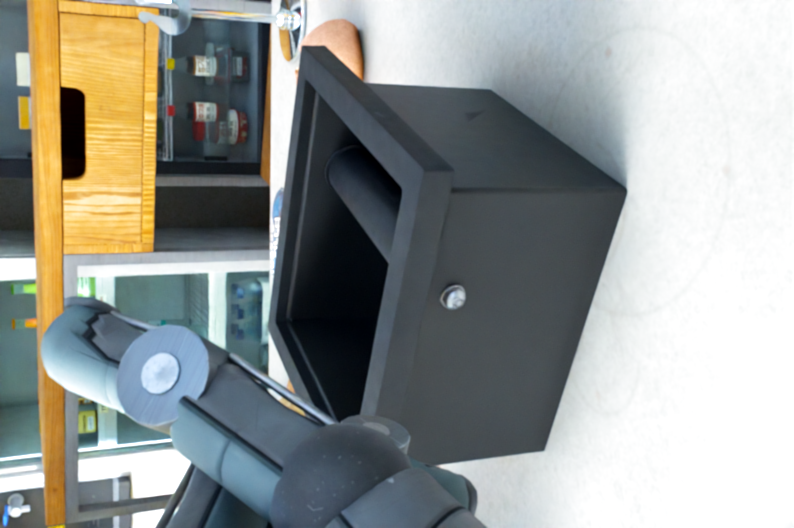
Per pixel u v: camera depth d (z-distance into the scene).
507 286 0.403
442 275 0.386
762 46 0.327
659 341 0.385
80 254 1.532
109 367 0.171
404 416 0.422
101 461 2.489
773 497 0.330
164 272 2.477
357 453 0.148
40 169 1.452
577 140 0.436
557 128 0.452
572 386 0.447
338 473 0.146
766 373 0.330
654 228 0.385
